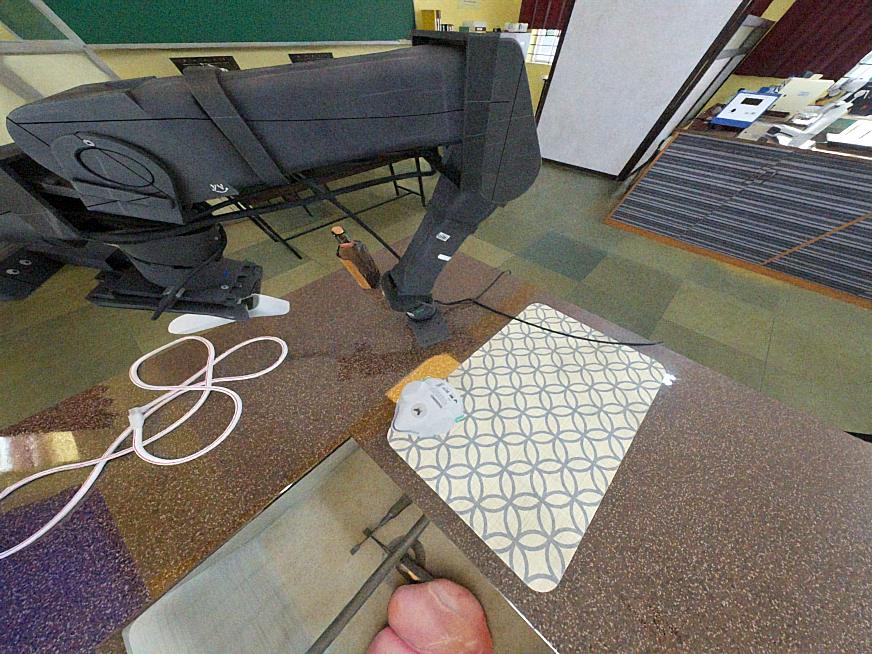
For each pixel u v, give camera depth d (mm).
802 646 232
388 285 356
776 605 248
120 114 105
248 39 2134
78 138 103
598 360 425
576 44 2229
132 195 125
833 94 2376
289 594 366
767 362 1327
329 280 548
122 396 373
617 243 2038
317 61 130
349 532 417
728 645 232
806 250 1559
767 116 1717
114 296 199
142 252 168
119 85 124
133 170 120
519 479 311
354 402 373
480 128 156
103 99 100
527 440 340
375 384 392
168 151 121
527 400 377
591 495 302
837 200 1329
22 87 1131
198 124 117
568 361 422
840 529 288
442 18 3060
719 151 1453
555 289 1666
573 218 2293
